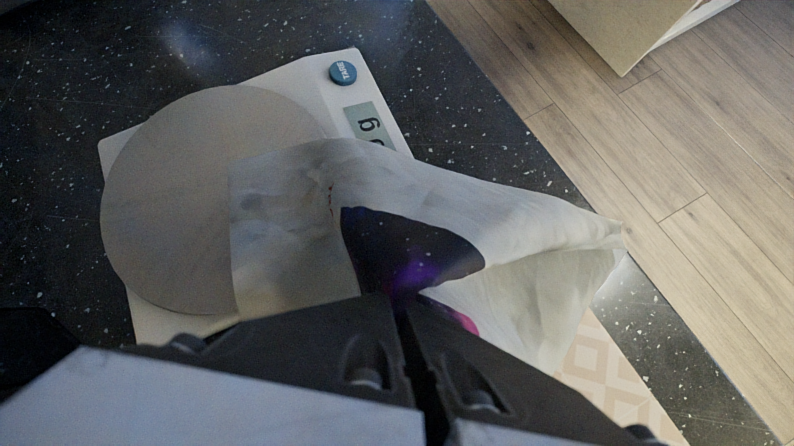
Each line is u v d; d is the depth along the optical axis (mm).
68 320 233
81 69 293
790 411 946
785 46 1258
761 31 1282
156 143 226
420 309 92
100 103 281
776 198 1108
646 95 1241
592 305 213
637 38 1139
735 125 1186
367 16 287
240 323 53
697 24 1309
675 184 1143
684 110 1215
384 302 90
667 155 1173
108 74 289
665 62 1273
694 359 201
